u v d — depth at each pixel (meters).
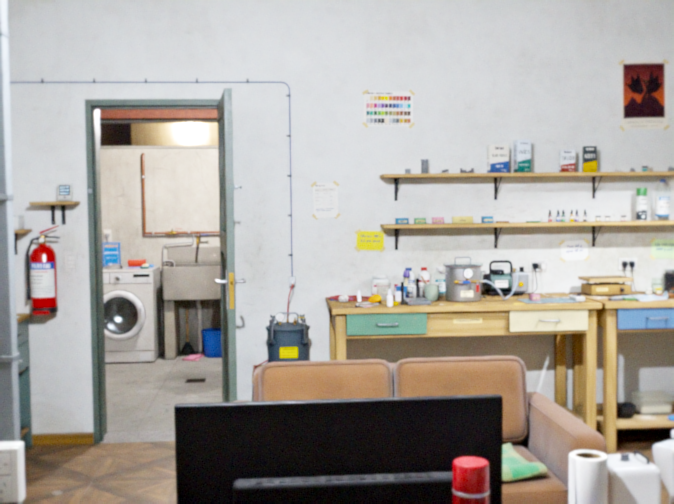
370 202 5.299
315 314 5.309
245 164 5.228
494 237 5.364
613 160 5.405
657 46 5.389
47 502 4.210
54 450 5.101
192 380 7.075
